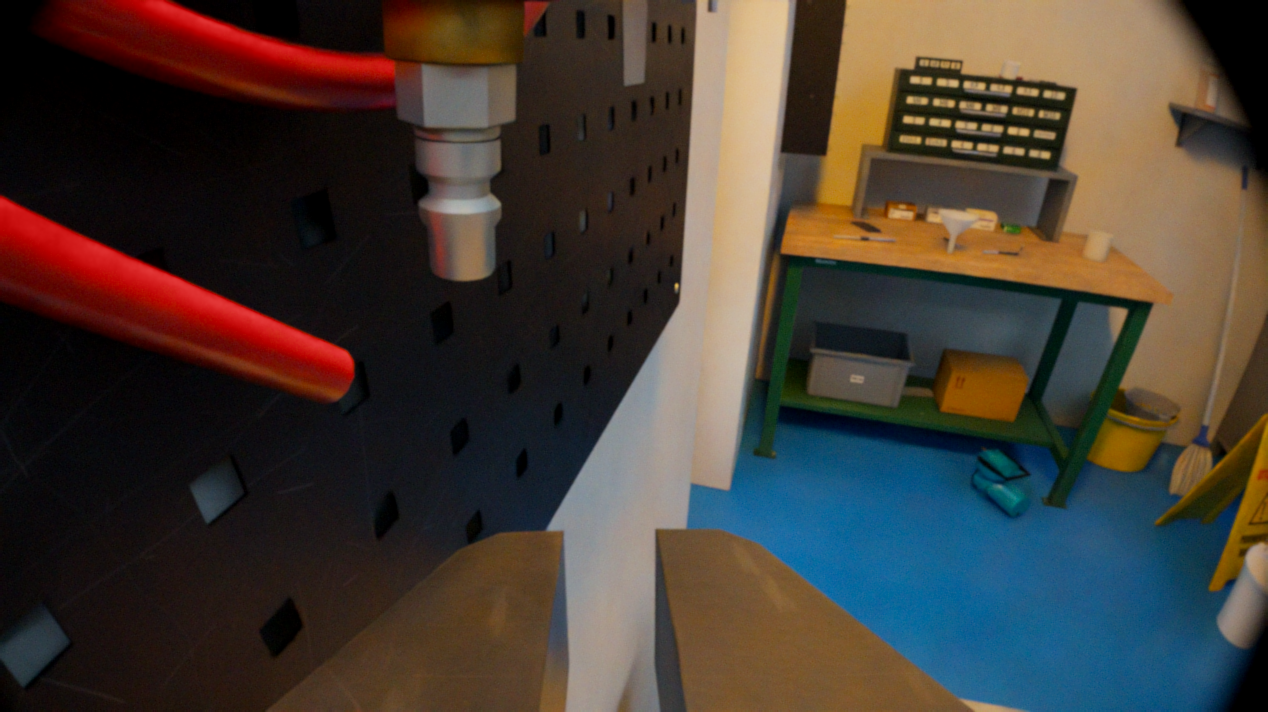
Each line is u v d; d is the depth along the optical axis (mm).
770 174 1670
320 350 91
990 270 1801
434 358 163
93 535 80
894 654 63
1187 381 2346
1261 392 2080
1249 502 1645
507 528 231
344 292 126
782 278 2720
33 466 70
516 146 188
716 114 628
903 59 2151
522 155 193
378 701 58
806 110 1864
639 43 289
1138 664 1540
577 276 261
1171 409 2247
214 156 90
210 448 99
